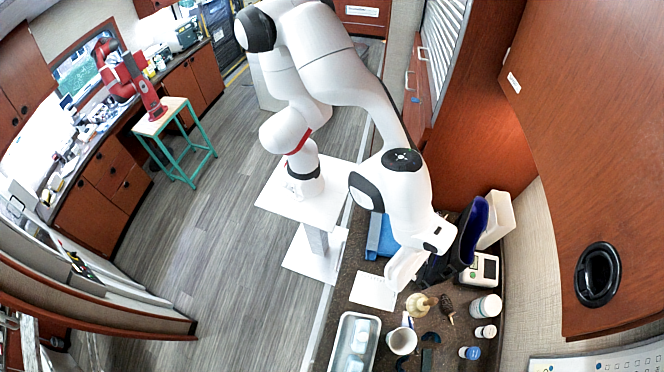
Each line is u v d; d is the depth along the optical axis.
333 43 0.317
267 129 0.600
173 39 1.813
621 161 0.096
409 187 0.347
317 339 1.311
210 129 2.497
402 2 0.926
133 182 1.698
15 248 0.218
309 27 0.305
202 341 1.247
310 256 1.643
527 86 0.271
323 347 0.583
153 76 1.709
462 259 0.488
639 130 0.070
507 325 0.510
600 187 0.124
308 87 0.371
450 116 0.514
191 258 1.617
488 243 0.680
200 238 1.722
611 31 0.077
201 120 2.612
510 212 0.609
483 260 0.646
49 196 0.883
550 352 0.289
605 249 0.102
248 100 2.793
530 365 0.323
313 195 0.914
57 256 0.407
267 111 2.633
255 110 2.657
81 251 1.011
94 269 0.875
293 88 0.545
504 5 0.262
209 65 2.382
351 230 0.807
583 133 0.152
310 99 0.602
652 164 0.057
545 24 0.195
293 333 1.333
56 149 1.008
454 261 0.445
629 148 0.085
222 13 2.709
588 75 0.133
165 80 1.807
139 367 1.017
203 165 2.176
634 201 0.077
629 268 0.069
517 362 0.384
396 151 0.379
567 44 0.158
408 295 0.669
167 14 1.891
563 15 0.149
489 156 0.571
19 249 0.236
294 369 1.185
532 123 0.260
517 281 0.546
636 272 0.059
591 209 0.133
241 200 1.935
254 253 1.664
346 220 1.819
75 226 1.064
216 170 2.133
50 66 0.759
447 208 0.835
